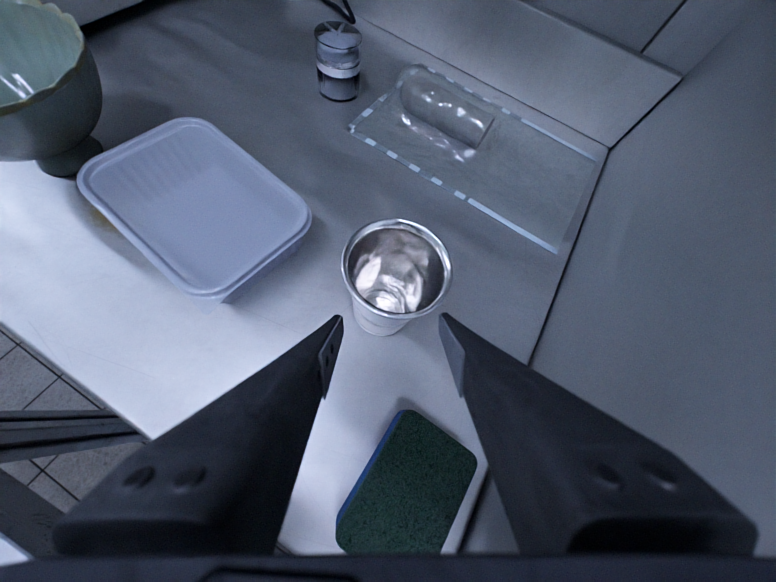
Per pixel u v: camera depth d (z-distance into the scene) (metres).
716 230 0.172
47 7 0.242
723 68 0.272
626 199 0.297
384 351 0.262
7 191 0.273
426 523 0.189
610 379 0.180
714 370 0.129
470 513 0.222
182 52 0.382
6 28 0.251
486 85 0.448
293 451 0.073
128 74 0.353
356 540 0.181
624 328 0.194
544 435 0.057
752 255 0.144
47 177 0.284
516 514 0.060
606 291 0.237
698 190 0.207
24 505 0.231
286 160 0.334
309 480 0.216
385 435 0.225
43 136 0.223
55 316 0.236
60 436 0.357
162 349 0.237
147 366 0.231
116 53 0.364
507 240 0.333
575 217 0.362
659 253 0.206
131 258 0.264
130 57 0.365
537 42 0.380
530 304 0.303
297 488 0.213
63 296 0.243
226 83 0.370
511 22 0.379
